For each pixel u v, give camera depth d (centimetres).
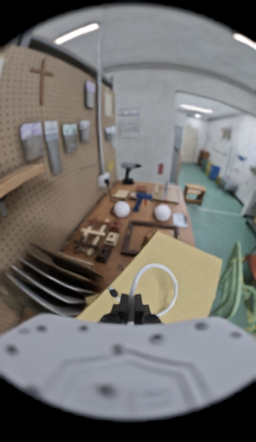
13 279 22.1
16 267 26.7
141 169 223.0
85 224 73.5
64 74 27.4
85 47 52.2
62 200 54.5
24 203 33.2
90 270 34.9
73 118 46.9
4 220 25.4
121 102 157.5
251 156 187.9
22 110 20.8
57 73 23.9
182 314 16.3
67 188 56.9
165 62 93.7
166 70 106.8
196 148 582.3
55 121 36.4
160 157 202.4
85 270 39.1
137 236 66.0
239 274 40.8
